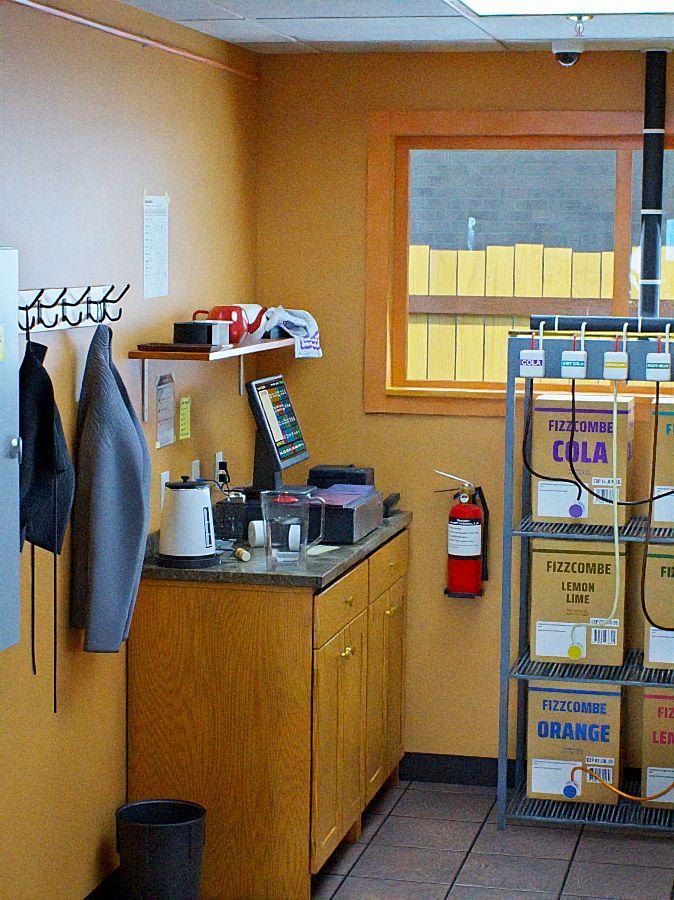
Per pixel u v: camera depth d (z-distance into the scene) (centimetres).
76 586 481.0
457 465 636.4
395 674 625.7
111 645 479.3
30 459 430.8
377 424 641.0
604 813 616.2
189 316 572.7
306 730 517.5
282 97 636.8
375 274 634.3
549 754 608.0
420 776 649.5
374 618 585.9
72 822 490.5
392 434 640.2
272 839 522.8
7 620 413.1
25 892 460.6
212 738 523.7
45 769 470.5
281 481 590.8
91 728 501.8
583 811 597.5
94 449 476.6
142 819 519.7
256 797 522.6
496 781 643.9
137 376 527.9
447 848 578.4
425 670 645.9
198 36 571.4
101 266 496.6
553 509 600.1
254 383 570.1
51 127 459.2
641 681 630.2
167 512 522.8
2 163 431.1
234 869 526.1
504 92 620.6
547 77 617.1
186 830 501.3
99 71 489.9
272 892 524.4
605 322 578.6
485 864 563.9
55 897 480.5
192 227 572.4
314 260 640.0
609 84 613.0
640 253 610.5
